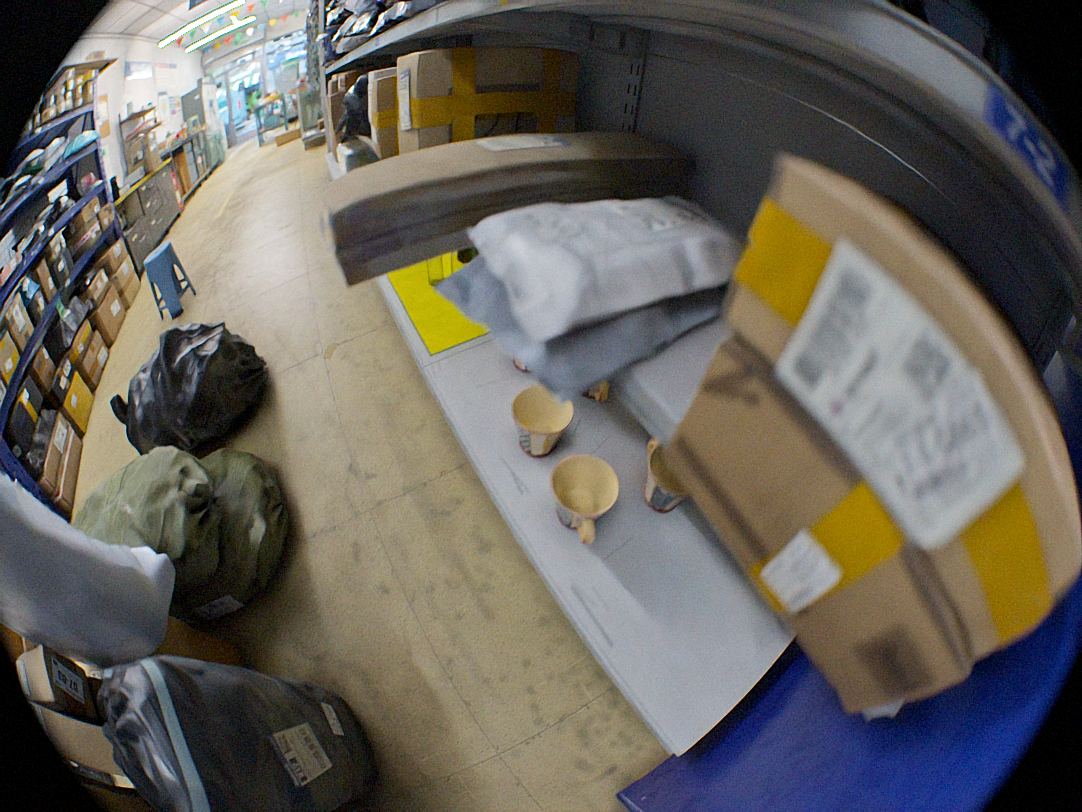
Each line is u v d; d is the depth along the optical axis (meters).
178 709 0.146
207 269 1.528
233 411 0.847
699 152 0.589
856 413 0.133
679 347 0.378
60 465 0.507
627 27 0.482
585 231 0.345
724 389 0.212
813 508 0.167
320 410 0.995
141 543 0.355
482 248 0.351
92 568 0.159
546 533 0.666
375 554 0.771
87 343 0.833
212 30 1.991
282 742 0.263
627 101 0.650
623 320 0.332
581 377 0.328
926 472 0.102
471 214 0.427
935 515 0.099
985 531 0.070
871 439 0.129
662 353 0.370
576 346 0.328
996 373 0.061
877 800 0.077
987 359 0.064
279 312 1.263
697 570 0.631
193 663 0.224
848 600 0.149
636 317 0.334
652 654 0.537
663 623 0.571
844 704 0.157
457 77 0.507
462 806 0.447
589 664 0.666
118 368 1.026
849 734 0.205
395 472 0.903
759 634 0.548
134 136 1.308
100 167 0.654
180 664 0.199
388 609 0.700
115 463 0.741
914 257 0.085
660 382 0.345
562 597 0.597
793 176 0.121
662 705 0.480
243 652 0.557
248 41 3.378
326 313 1.259
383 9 0.501
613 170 0.492
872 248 0.101
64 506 0.492
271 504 0.702
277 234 1.714
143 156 1.247
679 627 0.566
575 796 0.478
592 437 0.798
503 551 0.809
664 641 0.551
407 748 0.517
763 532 0.207
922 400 0.099
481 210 0.431
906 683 0.104
